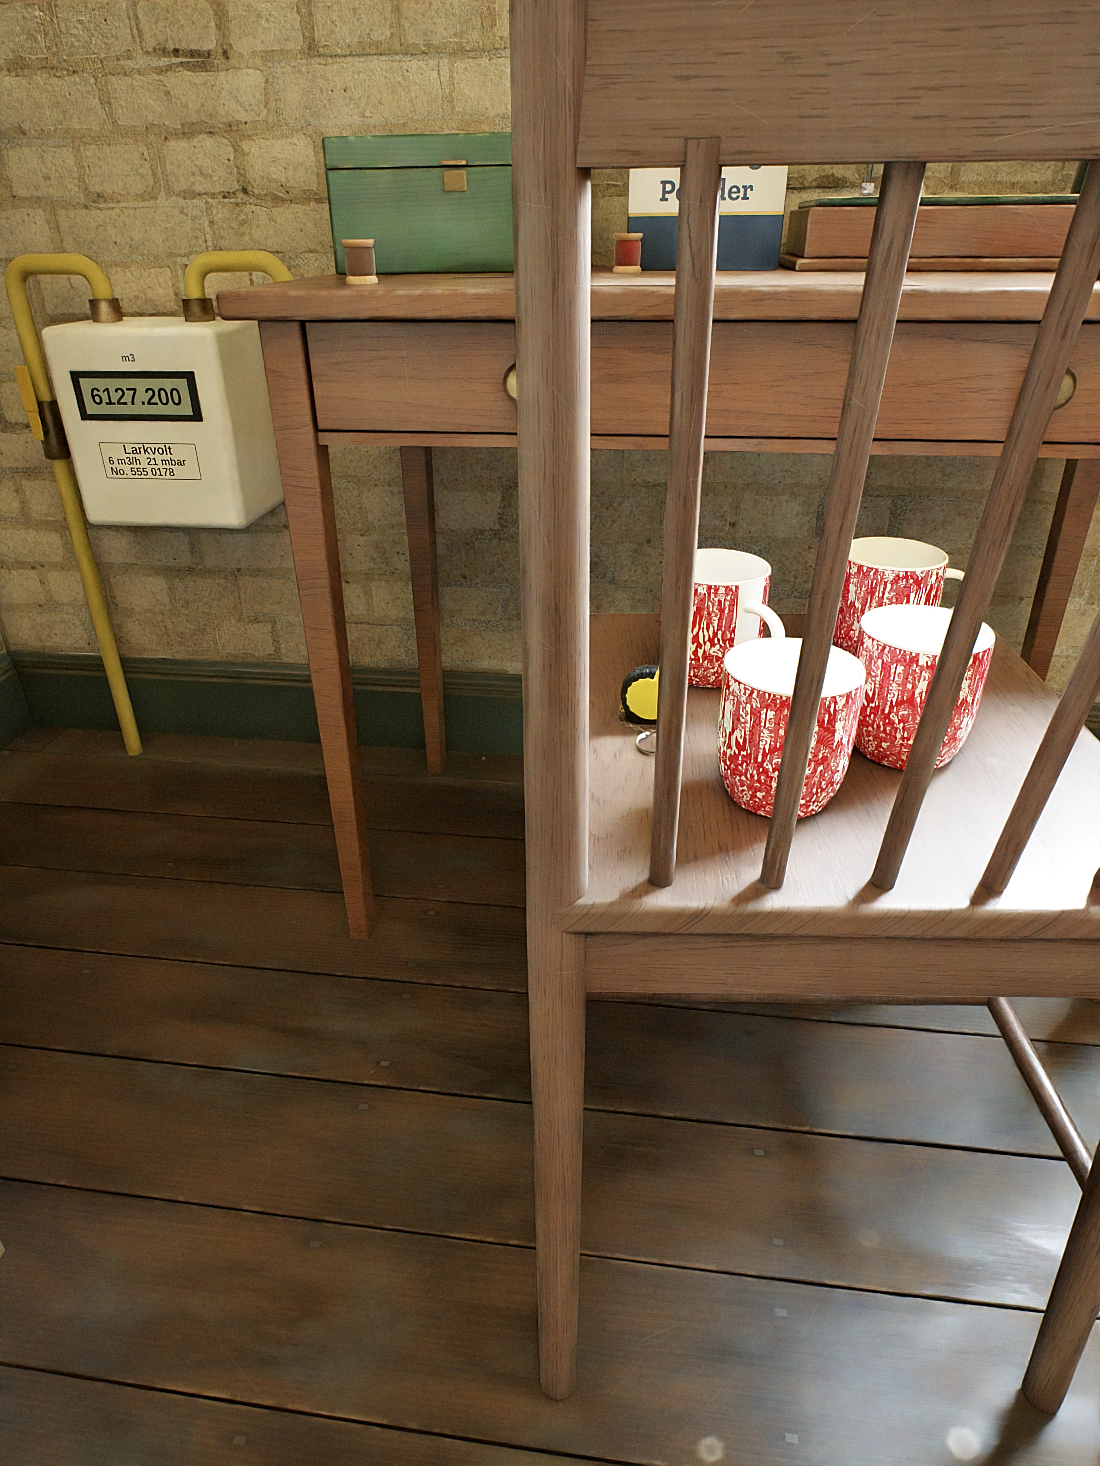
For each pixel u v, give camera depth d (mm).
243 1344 732
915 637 651
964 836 556
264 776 1494
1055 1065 964
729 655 572
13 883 1256
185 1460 662
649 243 980
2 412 1397
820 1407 688
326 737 1008
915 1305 752
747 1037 1004
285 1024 1028
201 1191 849
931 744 447
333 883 1249
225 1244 805
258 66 1132
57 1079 964
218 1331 741
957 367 750
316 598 928
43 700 1625
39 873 1275
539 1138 587
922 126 286
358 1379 709
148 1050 997
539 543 382
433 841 1331
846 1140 888
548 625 404
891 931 504
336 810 1054
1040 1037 997
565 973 526
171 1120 918
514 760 1529
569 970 526
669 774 464
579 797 468
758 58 284
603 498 1329
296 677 1530
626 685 673
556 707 429
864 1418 681
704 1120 913
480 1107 928
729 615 697
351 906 1123
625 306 739
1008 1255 787
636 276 883
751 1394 696
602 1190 846
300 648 1523
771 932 508
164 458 1223
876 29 276
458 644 1479
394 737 1560
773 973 536
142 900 1221
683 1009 1041
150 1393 701
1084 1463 653
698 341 333
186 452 1214
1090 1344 723
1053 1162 864
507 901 1211
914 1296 761
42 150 1211
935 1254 789
